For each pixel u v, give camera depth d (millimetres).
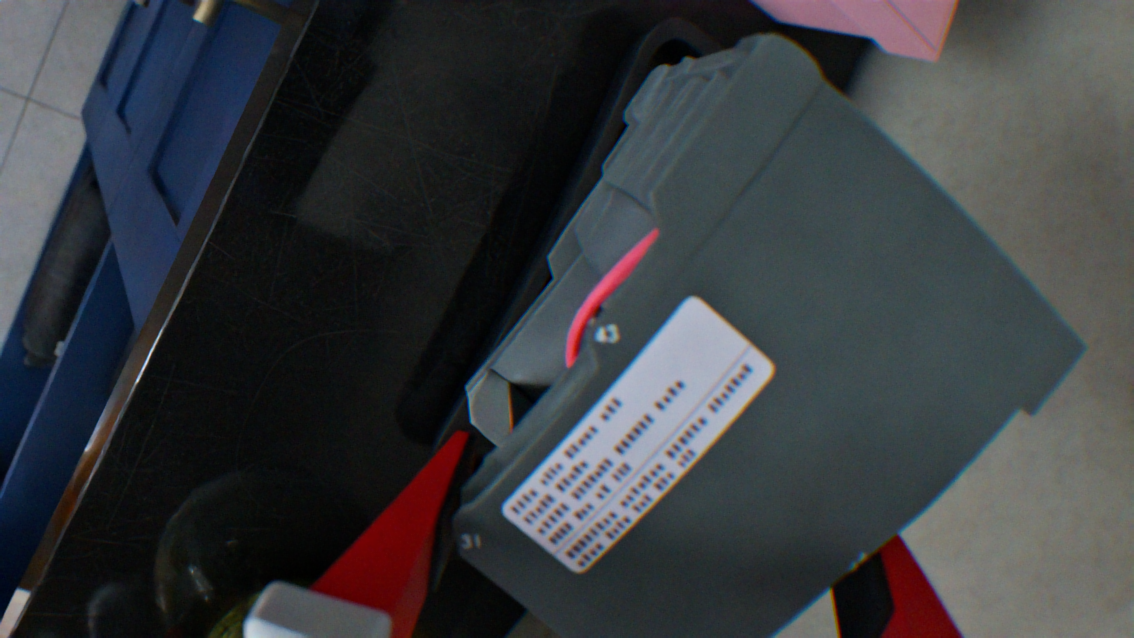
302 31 303
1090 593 159
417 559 128
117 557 398
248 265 340
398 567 126
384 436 381
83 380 817
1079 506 173
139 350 371
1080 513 172
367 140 322
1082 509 172
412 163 327
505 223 341
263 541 401
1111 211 183
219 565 406
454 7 301
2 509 875
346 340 358
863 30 242
